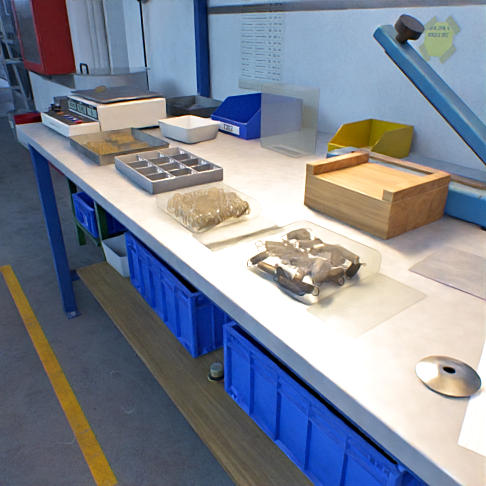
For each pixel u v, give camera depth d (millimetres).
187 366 1359
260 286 625
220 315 1385
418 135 1205
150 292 1632
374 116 1305
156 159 1121
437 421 413
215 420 1174
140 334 1501
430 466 380
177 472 1264
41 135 1484
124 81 1988
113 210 925
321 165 855
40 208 3078
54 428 1406
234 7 1700
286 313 567
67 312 1959
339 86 1383
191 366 1358
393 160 932
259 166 1135
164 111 1535
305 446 986
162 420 1429
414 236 760
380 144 1105
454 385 442
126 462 1294
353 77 1331
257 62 1669
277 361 1227
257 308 578
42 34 3252
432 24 1094
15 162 4104
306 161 1168
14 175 3754
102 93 1542
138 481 1240
